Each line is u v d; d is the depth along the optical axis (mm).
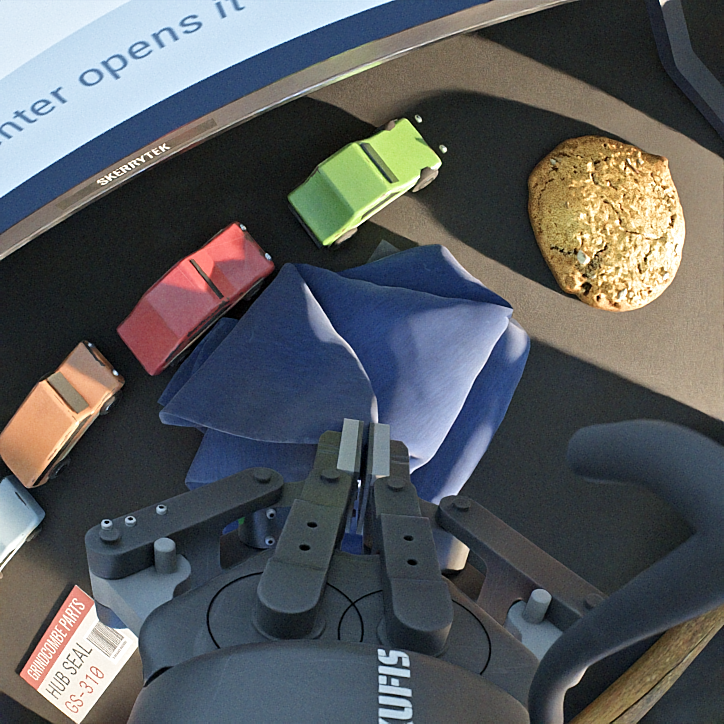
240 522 162
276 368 247
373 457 184
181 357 267
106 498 277
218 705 69
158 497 277
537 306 276
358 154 250
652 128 276
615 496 275
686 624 254
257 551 161
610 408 275
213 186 278
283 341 250
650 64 276
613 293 266
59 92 144
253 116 222
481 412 271
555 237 267
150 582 125
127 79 156
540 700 63
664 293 275
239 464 262
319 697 68
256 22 159
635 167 264
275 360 248
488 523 156
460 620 121
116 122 176
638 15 277
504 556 143
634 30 277
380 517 145
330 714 66
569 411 275
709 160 276
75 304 278
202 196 278
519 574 138
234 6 146
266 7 154
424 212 277
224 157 278
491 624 121
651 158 268
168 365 268
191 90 181
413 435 252
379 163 253
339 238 262
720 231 275
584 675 274
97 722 276
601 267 264
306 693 69
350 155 250
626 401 275
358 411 219
